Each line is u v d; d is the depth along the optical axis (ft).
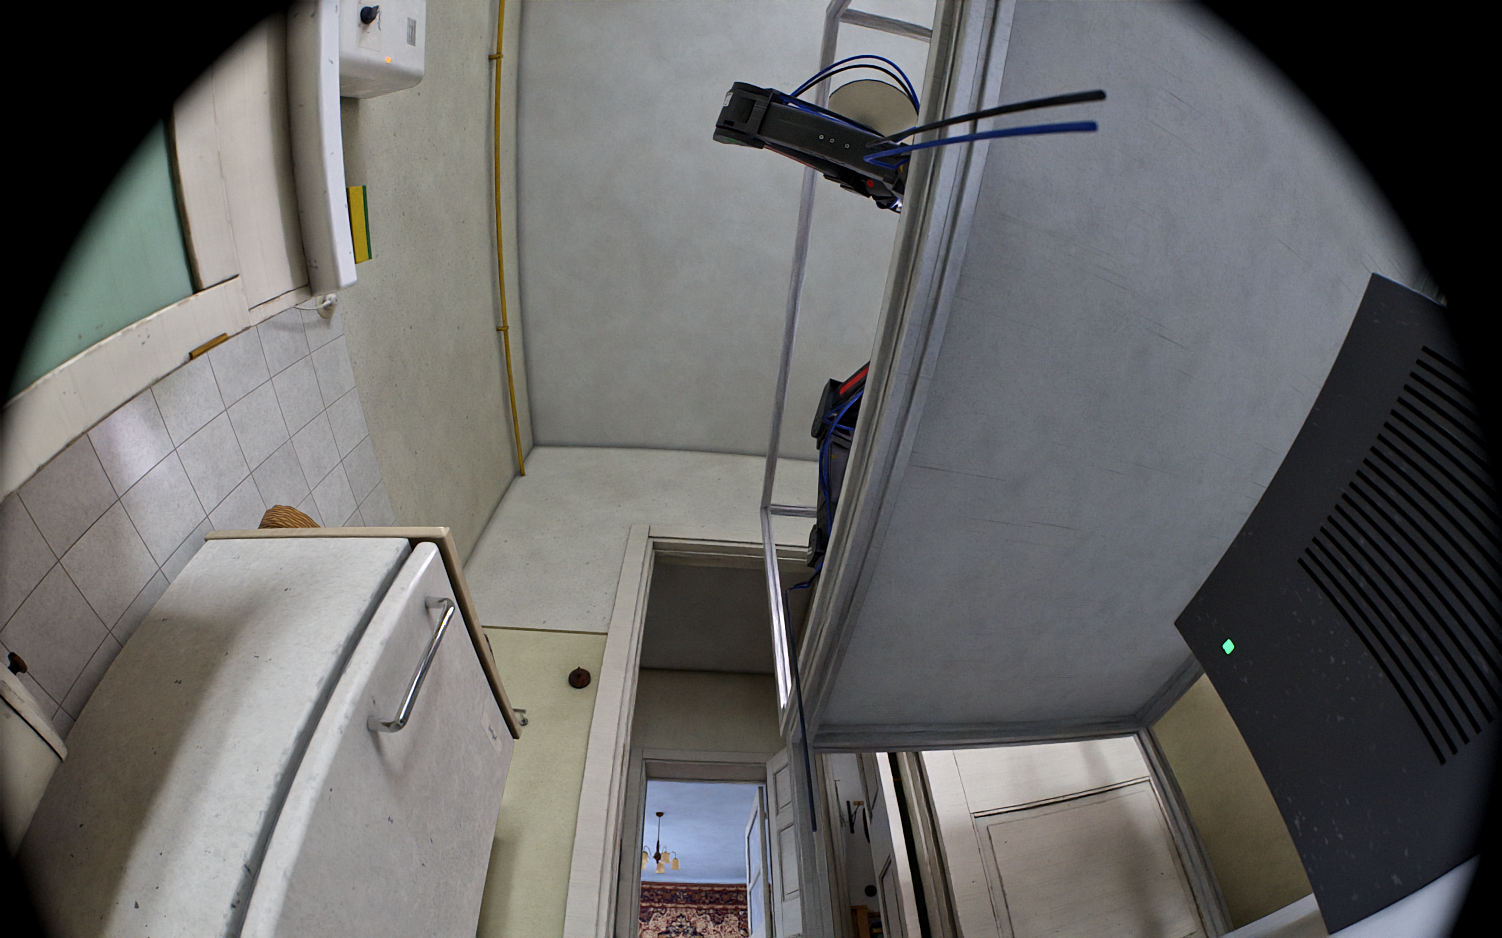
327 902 1.211
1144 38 0.671
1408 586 0.477
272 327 2.241
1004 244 1.362
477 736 2.687
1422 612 0.444
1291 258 1.098
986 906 3.741
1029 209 1.254
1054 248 1.345
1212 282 1.297
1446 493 0.368
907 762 5.219
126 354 0.522
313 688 1.481
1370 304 0.441
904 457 1.866
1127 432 1.872
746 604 11.915
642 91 4.621
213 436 1.978
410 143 2.915
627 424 8.604
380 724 1.588
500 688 3.023
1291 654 0.792
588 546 6.868
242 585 1.761
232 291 0.788
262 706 1.380
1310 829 0.667
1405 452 0.451
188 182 0.484
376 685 1.654
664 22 3.852
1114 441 1.912
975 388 1.786
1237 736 4.033
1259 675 0.887
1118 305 1.462
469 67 3.138
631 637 5.827
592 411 8.370
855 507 2.140
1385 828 0.472
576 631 5.783
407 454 4.528
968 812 4.381
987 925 3.622
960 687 3.218
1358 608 0.605
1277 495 0.821
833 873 8.737
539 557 6.611
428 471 5.041
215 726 1.272
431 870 2.005
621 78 4.441
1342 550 0.644
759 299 7.097
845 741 3.370
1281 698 0.812
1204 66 0.662
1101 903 3.557
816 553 2.857
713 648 12.985
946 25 0.817
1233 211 1.051
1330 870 0.584
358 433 3.590
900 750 3.486
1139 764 4.430
